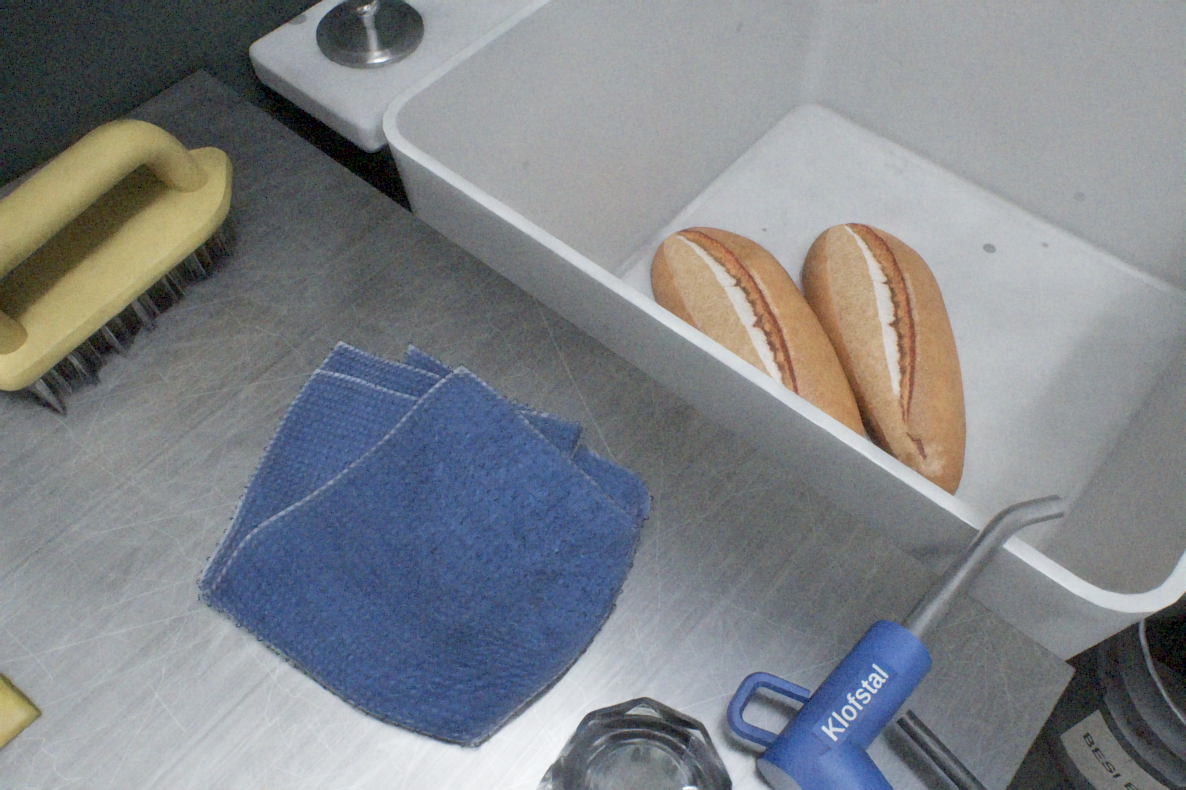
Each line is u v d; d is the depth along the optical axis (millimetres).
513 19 624
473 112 636
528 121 686
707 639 402
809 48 978
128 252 469
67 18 522
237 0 595
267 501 420
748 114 954
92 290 456
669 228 941
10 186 542
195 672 394
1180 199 846
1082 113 854
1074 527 713
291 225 527
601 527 416
